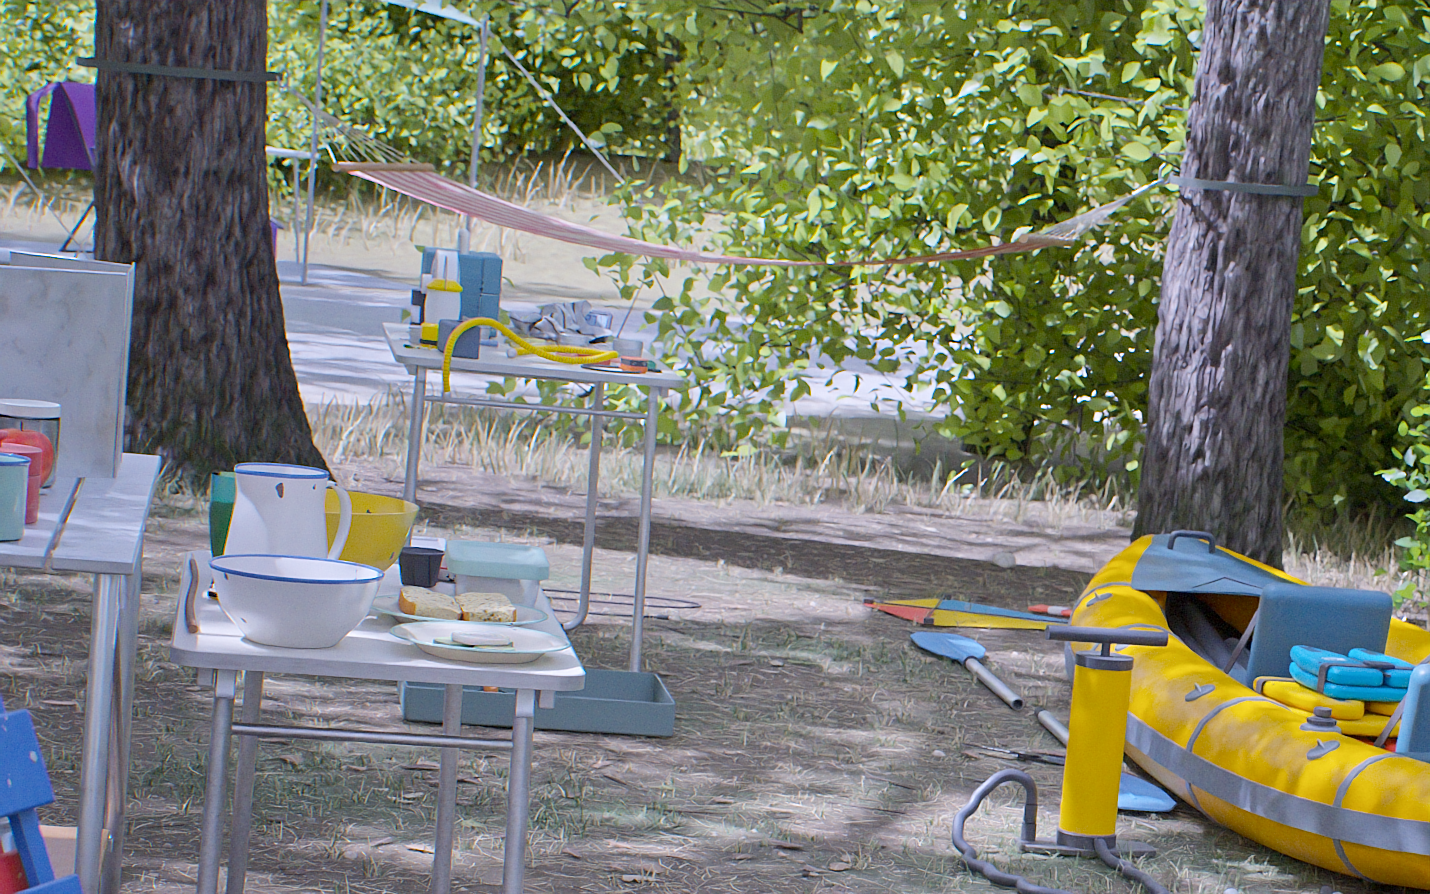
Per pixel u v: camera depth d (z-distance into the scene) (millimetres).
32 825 2485
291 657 3811
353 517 4197
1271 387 10713
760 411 13492
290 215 27801
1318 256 12328
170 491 10618
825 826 6825
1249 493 10728
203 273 10816
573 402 14024
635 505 11828
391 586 4408
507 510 11314
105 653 3681
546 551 10417
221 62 10789
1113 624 8189
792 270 13383
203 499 10762
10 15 28360
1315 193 10707
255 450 10959
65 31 28110
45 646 7820
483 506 11350
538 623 4234
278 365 11061
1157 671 7613
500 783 6903
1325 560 12111
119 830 4640
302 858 6071
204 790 6540
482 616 4088
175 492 10806
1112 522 12918
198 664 3788
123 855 5948
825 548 11207
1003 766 7683
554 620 4272
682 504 12008
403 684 7532
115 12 10719
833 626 9518
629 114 32386
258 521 4031
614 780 7024
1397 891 6794
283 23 30827
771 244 14015
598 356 8017
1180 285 10699
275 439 11006
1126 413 13784
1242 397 10672
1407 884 6514
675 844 6511
